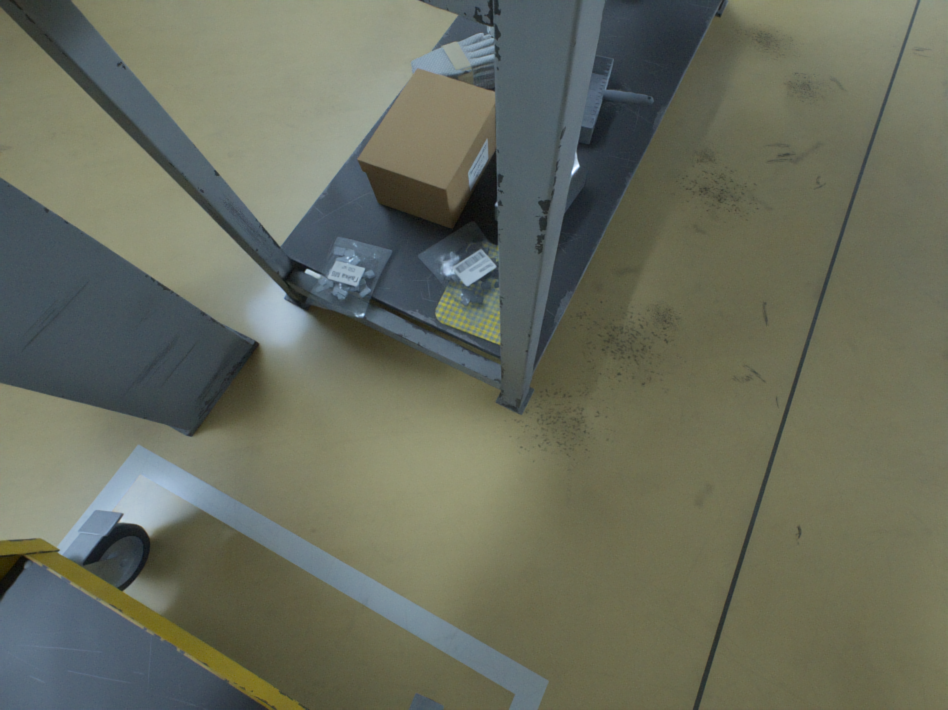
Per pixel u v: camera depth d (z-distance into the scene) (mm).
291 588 896
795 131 1266
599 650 861
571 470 969
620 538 925
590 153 1065
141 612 691
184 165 668
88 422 1004
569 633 870
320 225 1002
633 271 1123
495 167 1052
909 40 1373
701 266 1127
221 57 1359
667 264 1129
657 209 1182
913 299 1097
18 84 1320
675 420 1003
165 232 1162
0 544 681
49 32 482
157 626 678
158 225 1169
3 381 622
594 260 1133
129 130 611
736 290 1106
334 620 878
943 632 872
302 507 945
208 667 646
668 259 1134
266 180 1215
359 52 1367
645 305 1093
